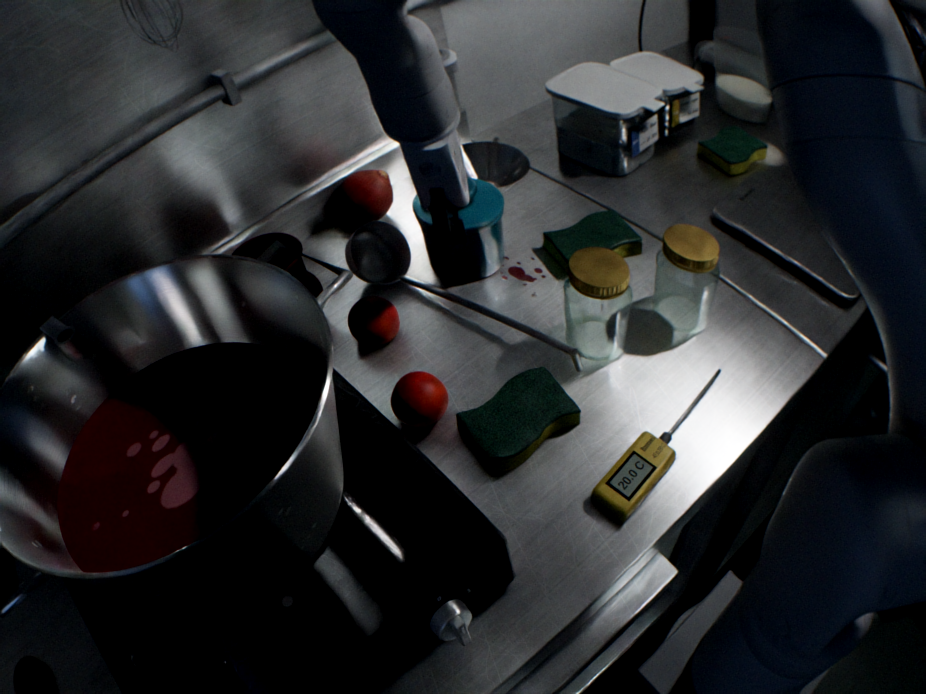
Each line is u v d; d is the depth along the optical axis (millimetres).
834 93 168
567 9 729
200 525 539
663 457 580
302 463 448
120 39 513
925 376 223
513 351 689
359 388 722
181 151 660
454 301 715
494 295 725
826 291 610
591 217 704
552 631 573
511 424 628
